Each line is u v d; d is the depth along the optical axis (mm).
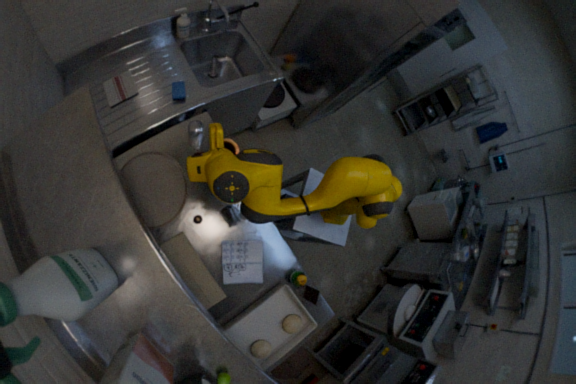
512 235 1617
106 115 674
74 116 241
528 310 912
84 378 141
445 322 1312
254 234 911
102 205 260
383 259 2424
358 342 1861
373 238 2389
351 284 2157
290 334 890
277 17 1249
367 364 1310
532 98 1390
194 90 877
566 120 1023
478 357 984
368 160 526
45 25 259
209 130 527
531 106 1456
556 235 1113
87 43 527
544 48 866
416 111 3032
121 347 214
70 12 317
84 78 617
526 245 1455
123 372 141
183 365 267
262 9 1089
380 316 1818
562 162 1277
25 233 171
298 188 2045
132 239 277
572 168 1134
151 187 740
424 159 3246
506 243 1616
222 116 1208
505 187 2326
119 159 695
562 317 554
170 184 783
